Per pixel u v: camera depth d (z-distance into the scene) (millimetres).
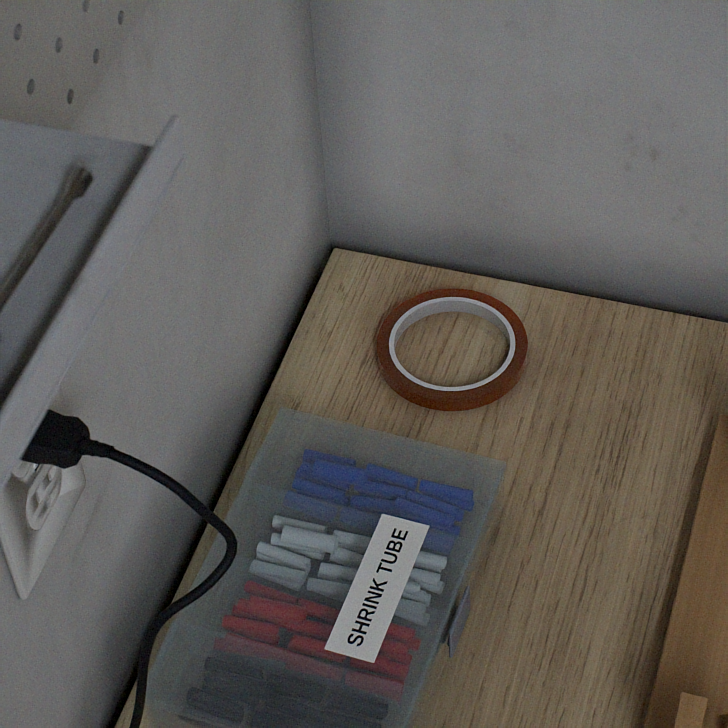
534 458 1040
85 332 475
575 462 1036
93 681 921
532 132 1065
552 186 1092
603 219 1099
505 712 930
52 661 861
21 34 648
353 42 1057
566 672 944
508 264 1154
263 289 1069
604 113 1037
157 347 914
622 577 982
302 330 1116
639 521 1006
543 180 1091
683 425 1050
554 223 1114
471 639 960
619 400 1065
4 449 440
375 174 1132
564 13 993
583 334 1102
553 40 1009
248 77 967
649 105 1022
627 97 1023
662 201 1073
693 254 1097
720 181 1047
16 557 784
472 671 947
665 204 1074
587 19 991
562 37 1006
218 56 916
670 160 1047
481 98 1058
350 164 1132
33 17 654
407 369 1090
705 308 1128
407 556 949
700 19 968
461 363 1091
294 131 1065
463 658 953
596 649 952
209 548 1009
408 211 1147
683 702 837
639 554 991
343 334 1112
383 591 935
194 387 983
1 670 804
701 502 995
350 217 1168
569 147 1064
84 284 468
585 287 1148
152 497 952
